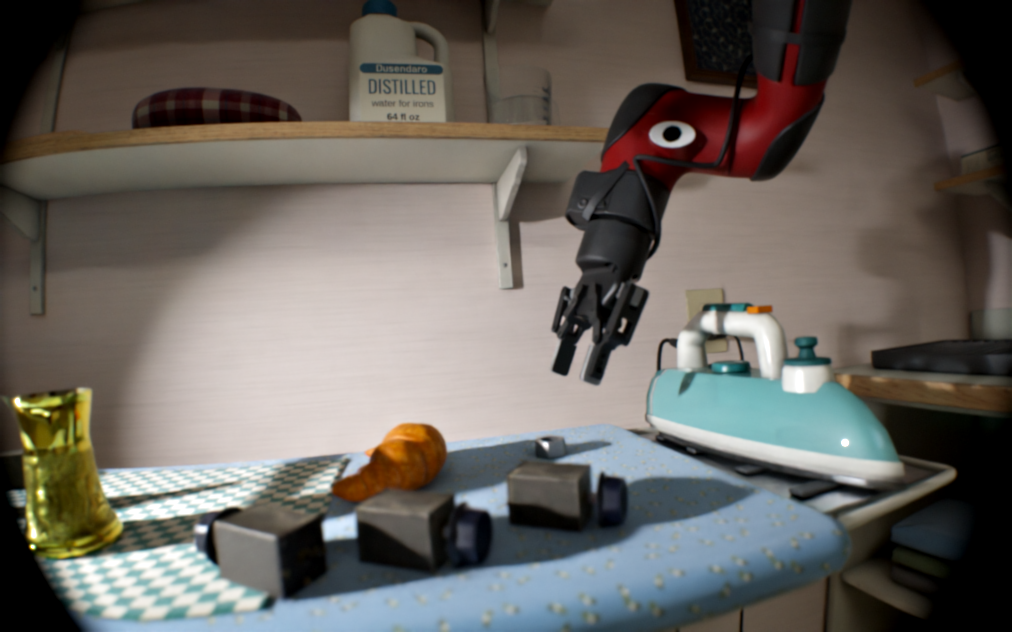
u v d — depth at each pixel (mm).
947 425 972
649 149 478
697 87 893
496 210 779
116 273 659
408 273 756
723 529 282
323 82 740
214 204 696
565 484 300
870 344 960
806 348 394
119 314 658
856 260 962
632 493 359
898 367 795
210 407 681
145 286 668
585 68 842
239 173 639
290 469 475
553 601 223
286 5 732
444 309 765
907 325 991
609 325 444
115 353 653
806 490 339
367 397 733
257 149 563
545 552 275
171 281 677
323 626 207
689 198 874
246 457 689
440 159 655
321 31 743
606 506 291
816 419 366
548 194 814
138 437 655
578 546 279
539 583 240
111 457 644
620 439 524
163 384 668
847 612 884
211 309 689
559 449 470
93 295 650
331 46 746
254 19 720
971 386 585
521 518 313
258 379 699
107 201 660
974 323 1024
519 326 791
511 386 783
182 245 683
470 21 799
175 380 672
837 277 946
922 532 742
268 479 443
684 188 873
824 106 967
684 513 313
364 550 271
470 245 780
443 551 269
